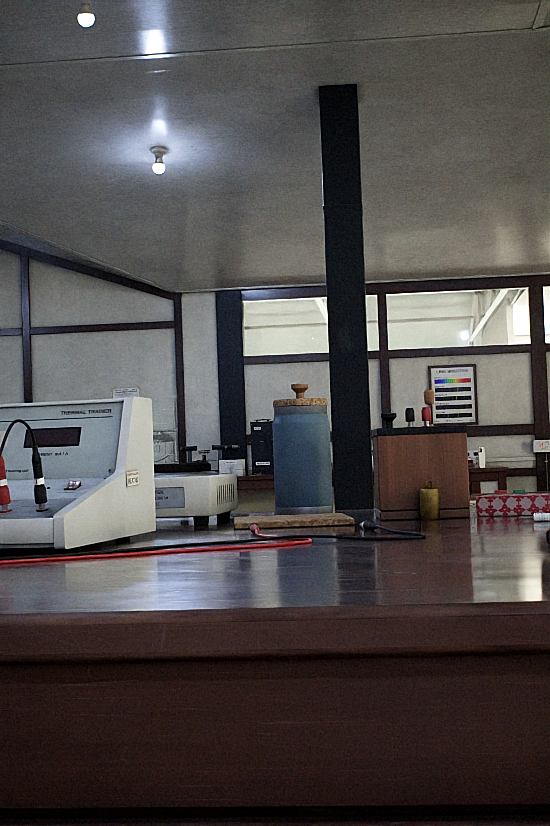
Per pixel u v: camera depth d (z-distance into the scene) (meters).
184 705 0.716
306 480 1.763
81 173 7.307
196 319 9.379
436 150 7.079
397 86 6.347
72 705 0.722
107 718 0.720
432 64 6.136
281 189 7.574
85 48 5.875
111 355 9.446
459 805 0.699
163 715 0.717
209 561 1.038
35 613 0.714
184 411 9.348
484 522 1.462
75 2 5.287
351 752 0.705
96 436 1.374
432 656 0.703
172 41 5.821
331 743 0.706
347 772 0.705
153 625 0.700
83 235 8.251
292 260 8.767
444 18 5.643
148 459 1.422
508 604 0.686
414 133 6.867
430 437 1.583
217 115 6.624
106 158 7.115
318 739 0.707
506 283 9.148
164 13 5.454
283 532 1.407
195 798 0.713
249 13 5.491
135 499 1.371
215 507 1.637
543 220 8.120
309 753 0.707
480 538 1.196
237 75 6.212
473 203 7.829
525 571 0.856
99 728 0.720
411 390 9.209
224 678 0.714
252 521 1.507
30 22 5.505
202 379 9.357
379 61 6.100
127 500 1.345
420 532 1.320
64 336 9.489
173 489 1.622
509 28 5.808
